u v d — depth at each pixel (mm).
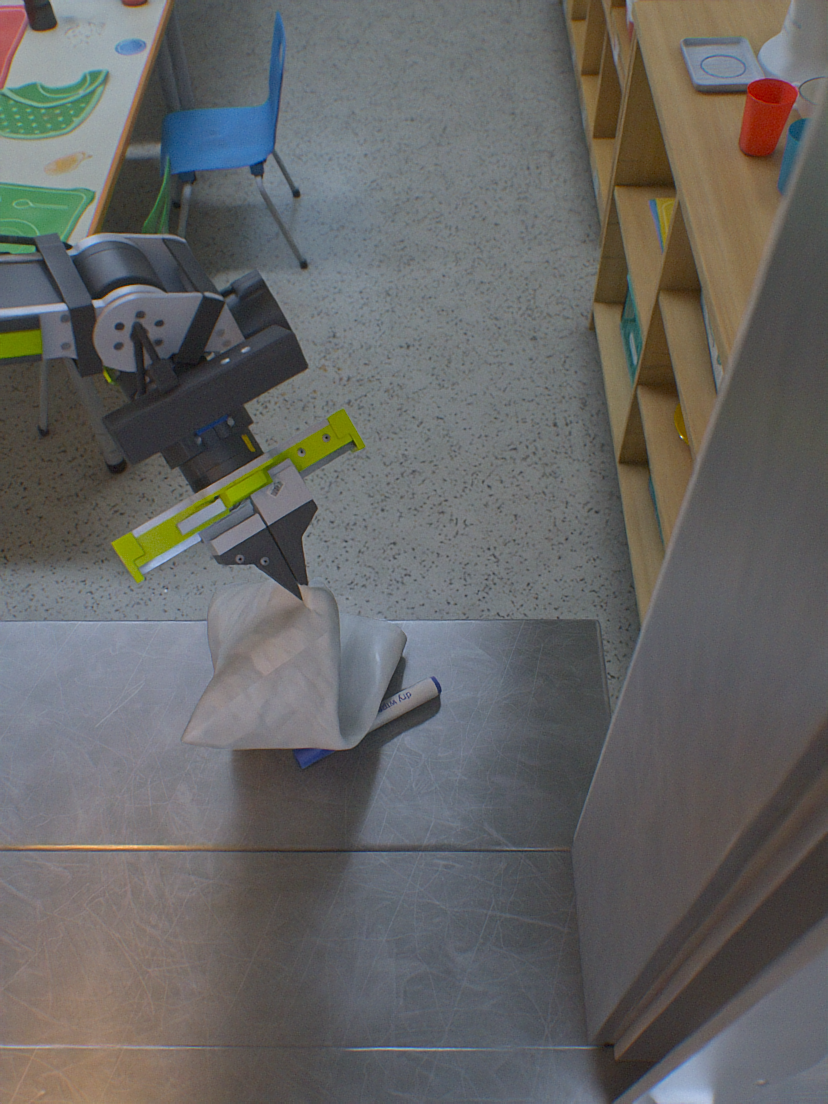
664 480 1679
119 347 588
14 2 2349
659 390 1808
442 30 3250
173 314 589
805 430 255
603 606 1895
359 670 757
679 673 386
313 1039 623
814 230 248
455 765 732
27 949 658
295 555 682
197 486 660
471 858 690
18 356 560
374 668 750
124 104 2069
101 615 1901
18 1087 610
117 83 2120
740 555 309
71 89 2099
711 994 458
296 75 3093
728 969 418
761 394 289
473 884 680
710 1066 429
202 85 3066
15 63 2177
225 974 647
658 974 465
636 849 469
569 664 782
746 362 302
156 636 803
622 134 1950
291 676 666
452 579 1938
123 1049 621
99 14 2307
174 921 668
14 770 735
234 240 2596
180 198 2666
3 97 2083
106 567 1968
